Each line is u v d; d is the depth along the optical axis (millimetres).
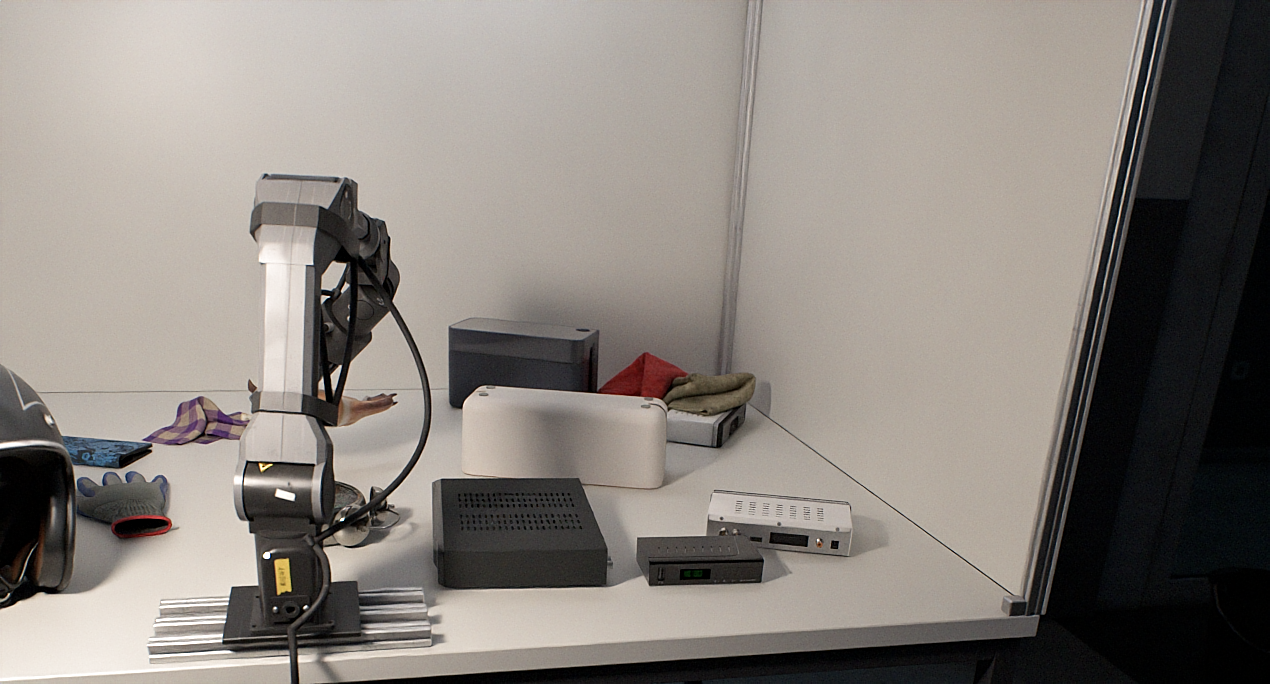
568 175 2017
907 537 1477
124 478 1552
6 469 1172
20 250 1864
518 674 1150
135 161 1852
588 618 1198
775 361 1983
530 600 1234
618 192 2048
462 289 2051
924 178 1461
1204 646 3256
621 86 1979
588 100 1976
